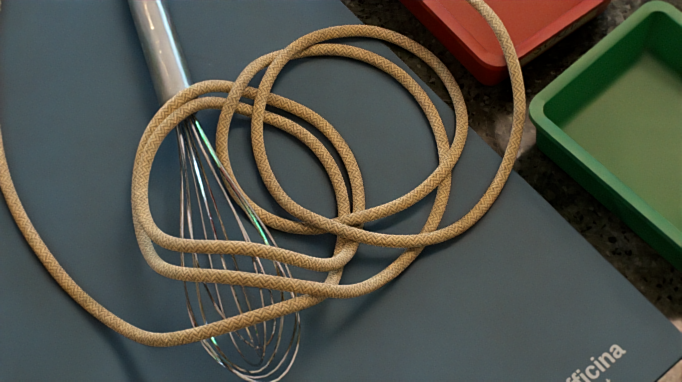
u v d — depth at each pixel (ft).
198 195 2.215
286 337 2.135
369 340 2.139
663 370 2.137
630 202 2.162
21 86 2.345
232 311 2.152
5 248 2.189
